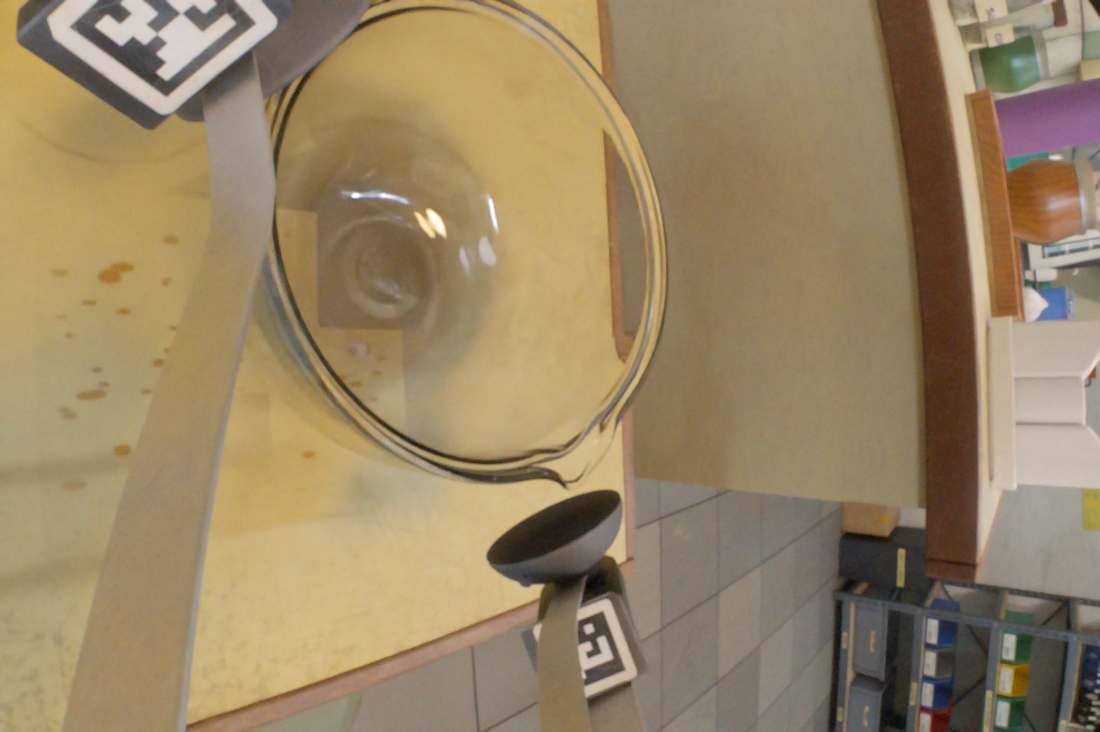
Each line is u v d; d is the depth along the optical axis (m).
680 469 0.474
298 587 0.172
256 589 0.162
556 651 0.095
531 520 0.167
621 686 0.114
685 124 0.461
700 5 0.443
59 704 0.121
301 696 0.169
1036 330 0.336
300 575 0.173
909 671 2.721
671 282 0.477
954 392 0.310
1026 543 2.338
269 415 0.169
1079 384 0.307
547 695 0.086
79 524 0.130
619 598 0.120
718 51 0.434
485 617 0.224
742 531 1.933
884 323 0.352
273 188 0.053
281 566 0.169
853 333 0.367
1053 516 2.255
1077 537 2.174
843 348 0.373
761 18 0.403
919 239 0.323
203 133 0.156
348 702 0.456
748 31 0.412
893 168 0.342
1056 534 2.241
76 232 0.132
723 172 0.437
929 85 0.310
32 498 0.122
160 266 0.148
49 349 0.127
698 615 1.716
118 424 0.139
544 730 0.080
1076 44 0.655
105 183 0.137
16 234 0.122
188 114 0.076
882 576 2.529
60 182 0.129
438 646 0.207
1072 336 0.317
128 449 0.140
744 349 0.429
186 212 0.153
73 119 0.130
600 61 0.294
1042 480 0.325
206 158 0.157
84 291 0.133
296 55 0.072
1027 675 2.142
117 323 0.139
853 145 0.361
